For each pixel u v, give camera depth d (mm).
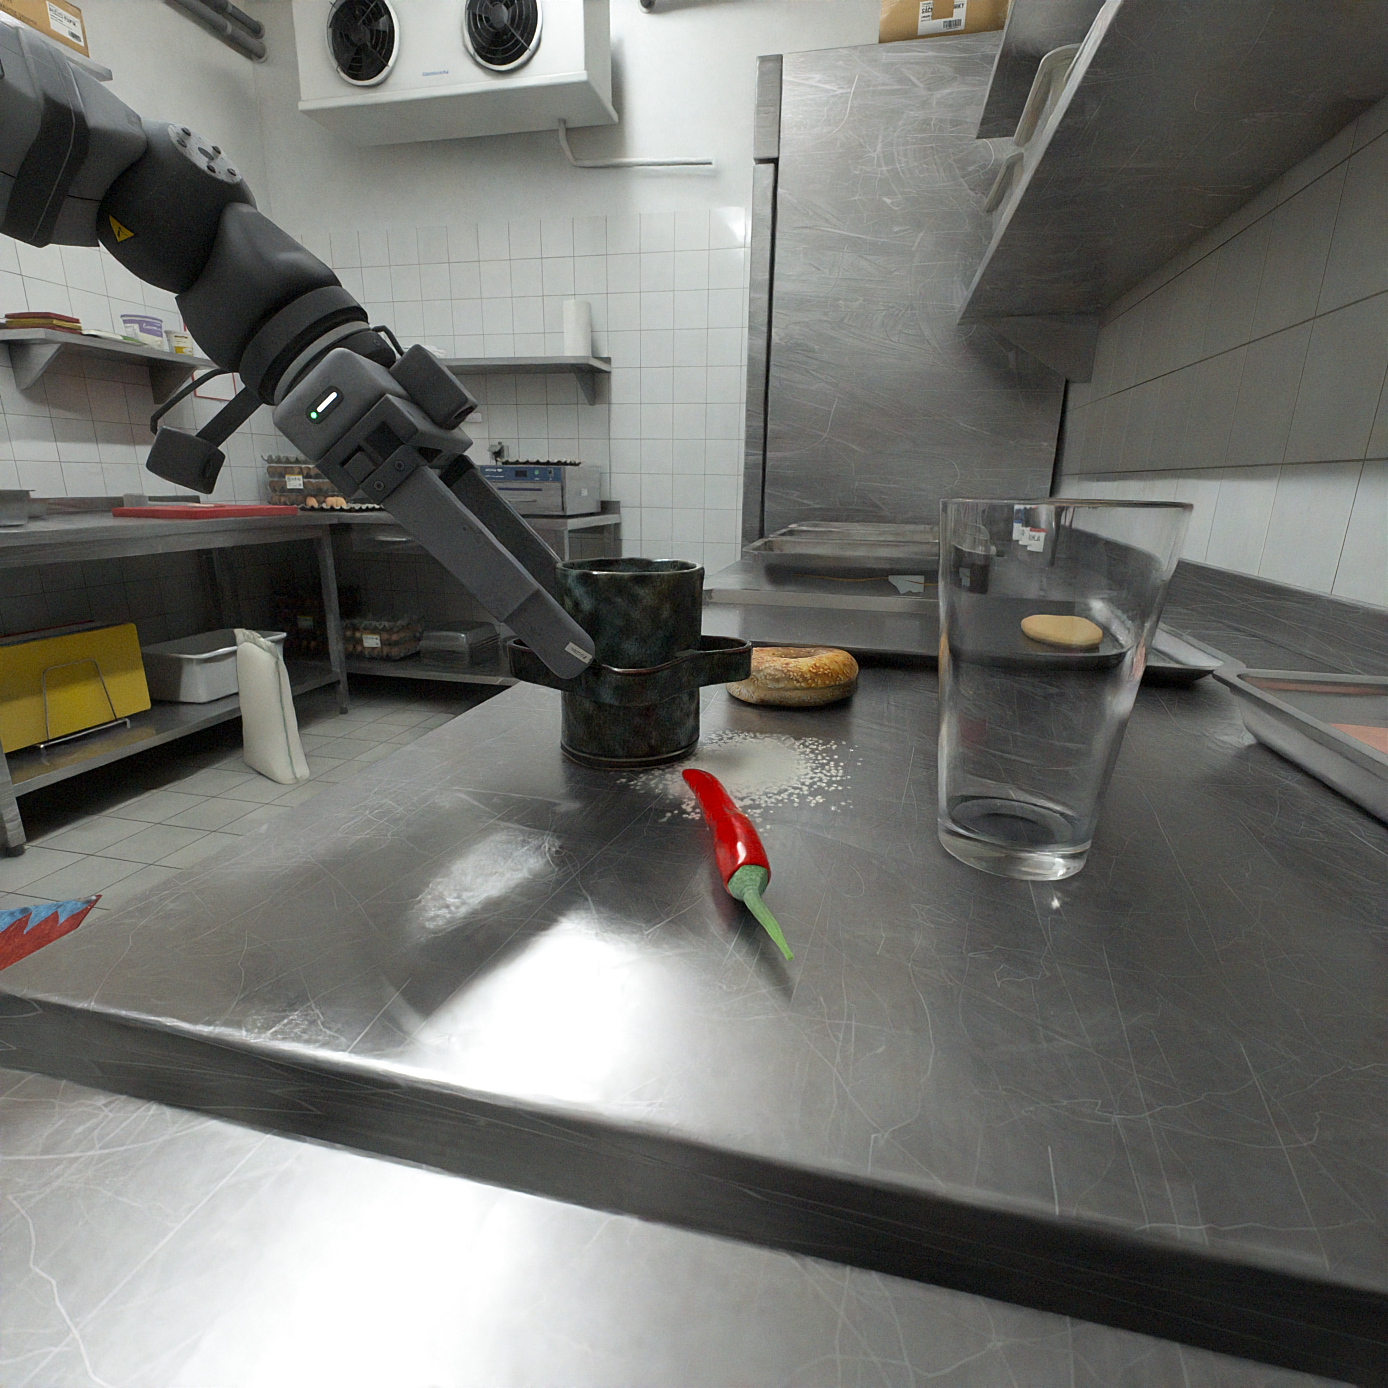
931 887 296
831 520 2050
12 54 286
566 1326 140
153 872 1979
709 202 3110
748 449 2055
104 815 2304
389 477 330
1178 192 955
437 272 3437
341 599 3568
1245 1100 195
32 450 2621
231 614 3423
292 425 327
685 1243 156
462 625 3450
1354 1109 193
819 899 286
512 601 352
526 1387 131
